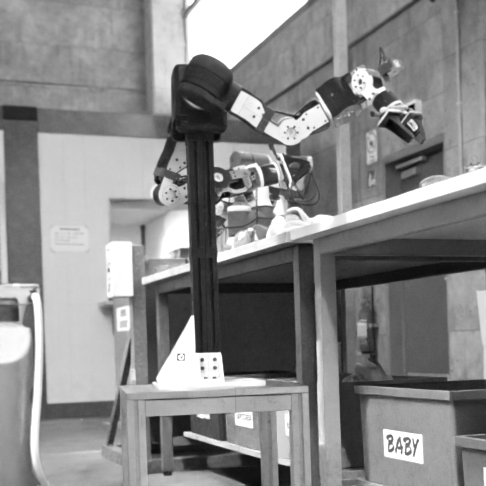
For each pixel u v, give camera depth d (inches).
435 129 306.27
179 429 207.29
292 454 88.44
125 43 575.46
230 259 127.30
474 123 252.56
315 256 105.61
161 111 566.15
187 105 91.31
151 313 181.56
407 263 142.76
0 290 147.10
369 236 93.33
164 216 530.13
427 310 326.71
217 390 86.50
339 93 89.62
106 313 331.21
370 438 103.87
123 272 172.05
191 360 93.52
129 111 576.59
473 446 84.62
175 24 569.02
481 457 84.18
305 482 88.40
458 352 263.83
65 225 325.85
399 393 96.75
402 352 341.61
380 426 101.61
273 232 120.82
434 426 91.59
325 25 377.44
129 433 84.80
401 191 340.57
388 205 85.16
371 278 163.25
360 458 116.83
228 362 193.62
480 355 253.83
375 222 92.05
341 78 90.43
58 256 325.04
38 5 556.39
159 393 85.35
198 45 555.05
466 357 260.17
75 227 326.76
